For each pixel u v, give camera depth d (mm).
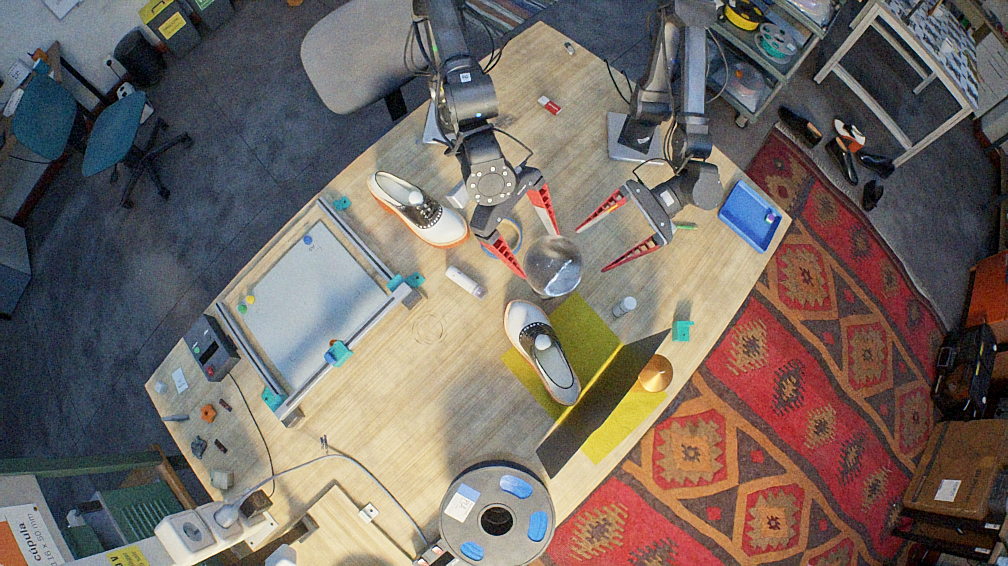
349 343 758
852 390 1465
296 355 811
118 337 1575
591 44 2001
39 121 1079
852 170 1737
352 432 785
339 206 906
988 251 1657
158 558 400
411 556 711
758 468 1396
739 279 865
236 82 1993
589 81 1019
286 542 604
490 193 485
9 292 1512
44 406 1441
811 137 1766
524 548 605
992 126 1740
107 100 1921
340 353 744
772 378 1505
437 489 753
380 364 824
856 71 2044
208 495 1150
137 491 650
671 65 727
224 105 1947
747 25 1456
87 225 1765
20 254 1619
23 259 1634
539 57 1043
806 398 1470
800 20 1135
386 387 811
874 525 1254
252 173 1808
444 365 824
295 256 872
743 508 1353
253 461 761
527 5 2086
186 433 772
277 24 2124
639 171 942
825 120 1896
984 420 1023
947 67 1138
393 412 797
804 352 1529
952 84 1148
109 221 1765
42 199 1848
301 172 1799
